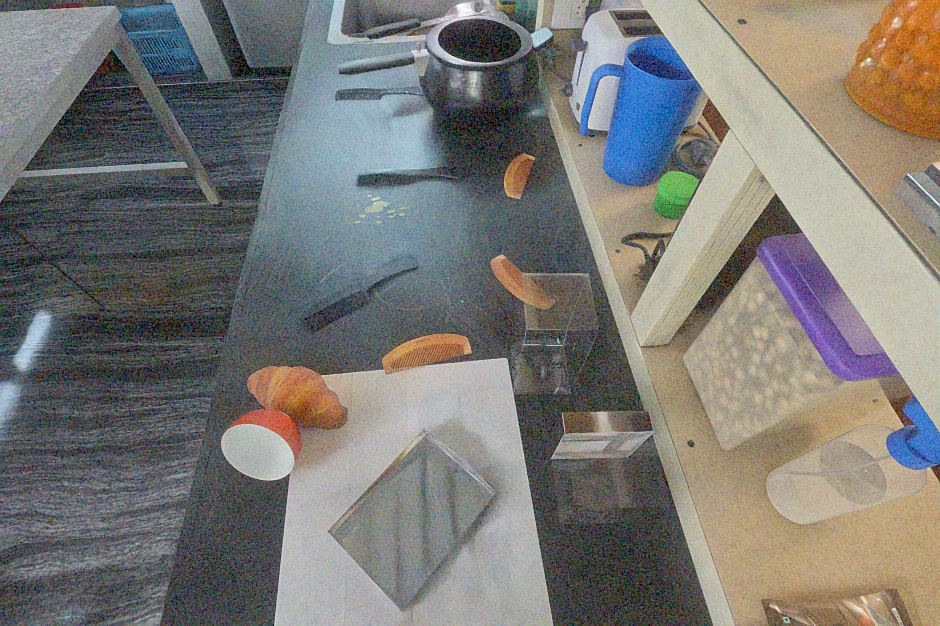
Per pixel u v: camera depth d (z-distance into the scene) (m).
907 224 0.254
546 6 0.969
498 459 0.579
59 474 1.352
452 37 0.993
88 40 1.257
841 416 0.475
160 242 1.884
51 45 1.237
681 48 0.459
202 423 1.447
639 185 0.798
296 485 0.559
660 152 0.738
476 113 0.896
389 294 0.726
